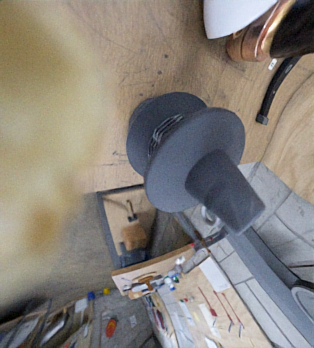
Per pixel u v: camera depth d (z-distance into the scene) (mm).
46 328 3858
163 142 111
